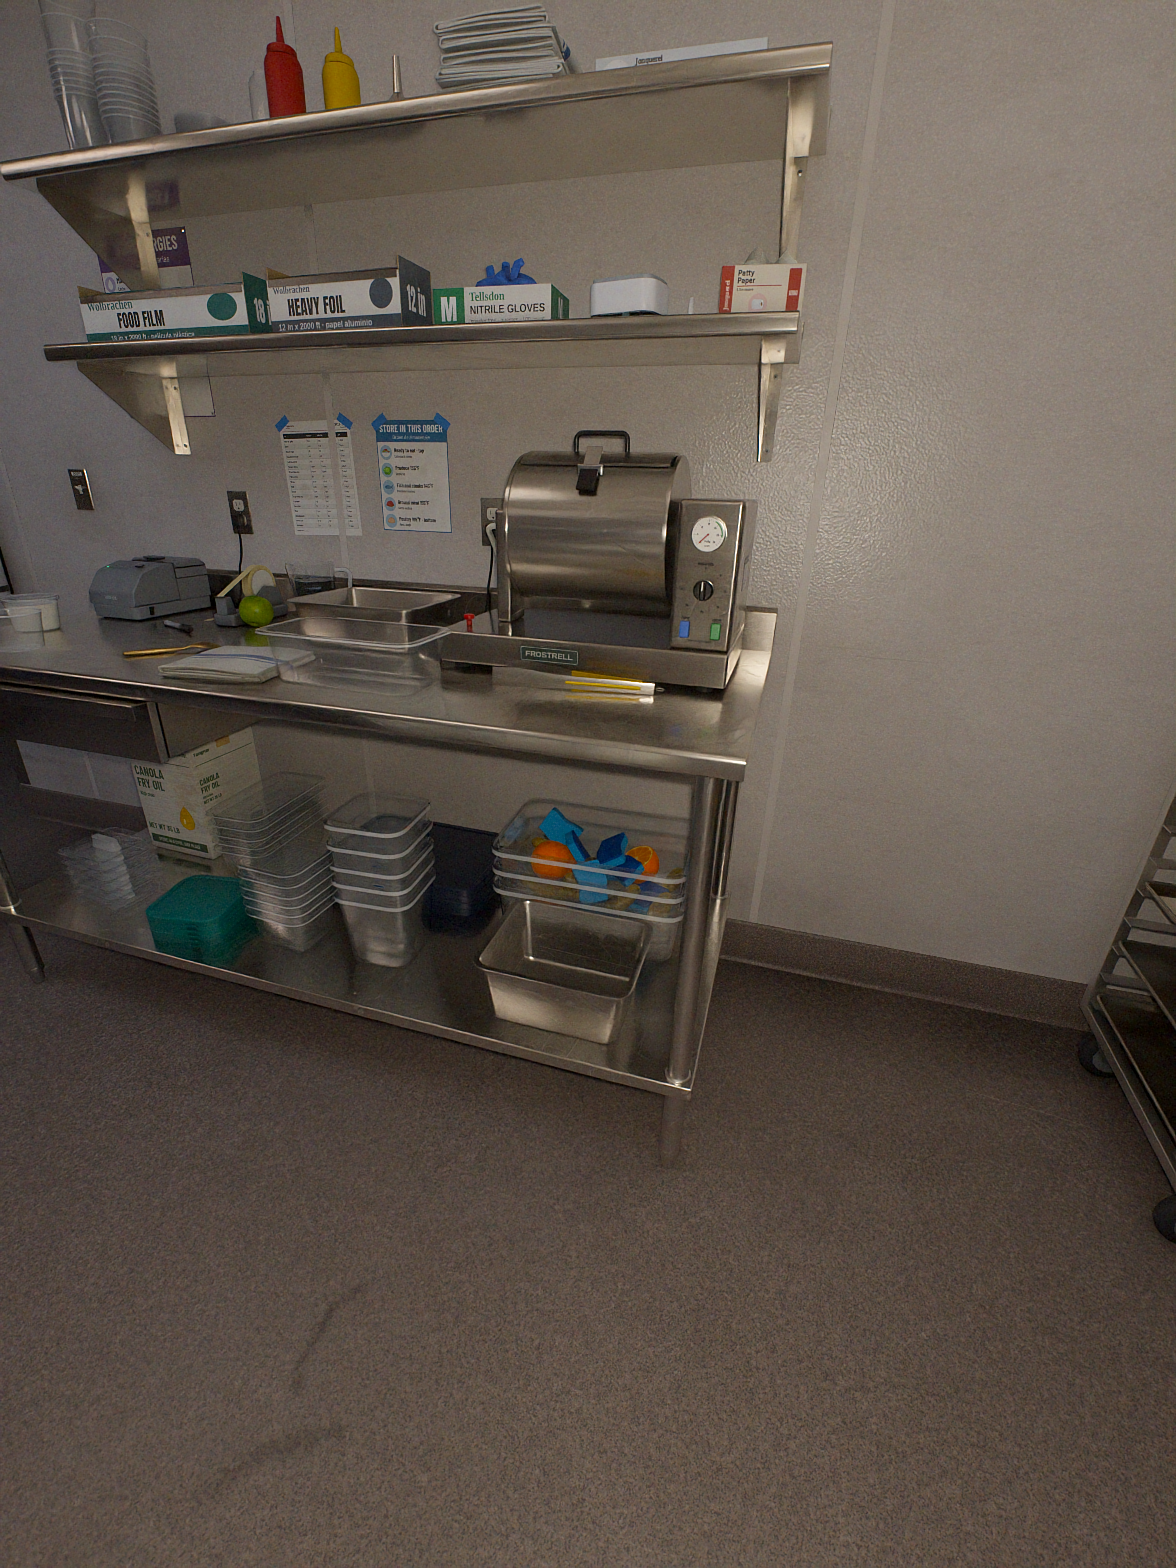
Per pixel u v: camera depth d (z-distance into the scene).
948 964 1.808
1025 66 1.135
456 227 1.482
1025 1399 1.027
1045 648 1.466
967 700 1.553
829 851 1.793
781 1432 0.986
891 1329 1.114
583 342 1.253
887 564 1.494
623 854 1.644
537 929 1.551
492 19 1.129
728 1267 1.201
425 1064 1.608
